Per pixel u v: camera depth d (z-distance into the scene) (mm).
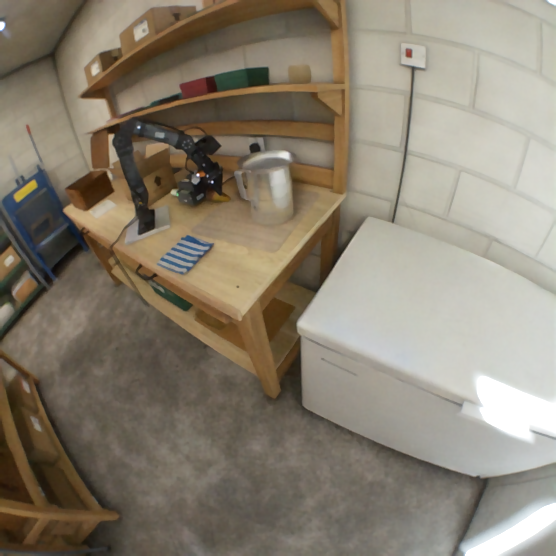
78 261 2458
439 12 302
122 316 1807
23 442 721
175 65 923
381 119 720
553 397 341
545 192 476
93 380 1414
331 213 1024
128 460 1050
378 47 519
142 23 518
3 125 1134
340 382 746
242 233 838
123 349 1592
